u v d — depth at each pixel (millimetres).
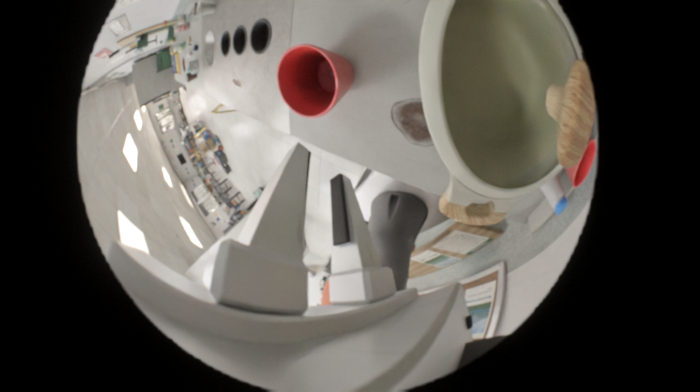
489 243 271
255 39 327
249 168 3286
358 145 320
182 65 791
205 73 545
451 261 398
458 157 113
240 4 269
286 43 279
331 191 64
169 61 1132
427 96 107
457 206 132
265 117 430
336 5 198
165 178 3435
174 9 272
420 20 157
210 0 305
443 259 413
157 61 910
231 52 377
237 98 468
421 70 101
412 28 170
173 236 1450
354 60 239
